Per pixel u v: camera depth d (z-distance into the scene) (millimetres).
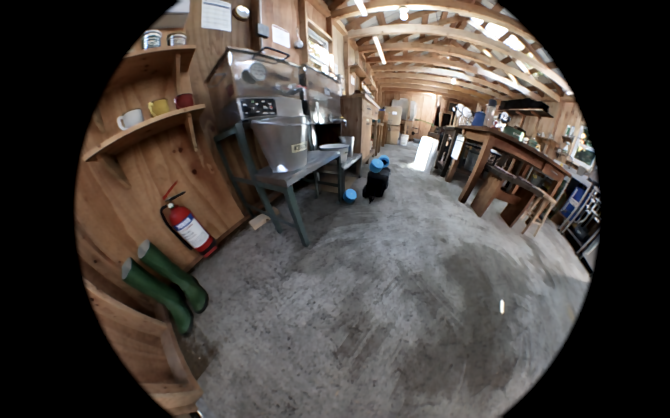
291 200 463
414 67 1842
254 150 844
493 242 535
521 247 419
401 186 1201
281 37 505
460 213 813
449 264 502
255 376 188
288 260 599
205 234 490
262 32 324
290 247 666
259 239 713
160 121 157
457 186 1213
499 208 819
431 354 228
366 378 210
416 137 5229
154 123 139
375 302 425
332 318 387
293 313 399
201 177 489
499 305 252
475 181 762
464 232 653
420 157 1663
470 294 354
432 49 934
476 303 313
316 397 161
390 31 795
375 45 1296
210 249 509
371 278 510
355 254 618
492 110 430
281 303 428
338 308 417
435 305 369
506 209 659
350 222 812
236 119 373
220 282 465
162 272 241
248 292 450
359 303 428
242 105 337
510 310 203
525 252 375
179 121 258
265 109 432
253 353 254
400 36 1189
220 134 431
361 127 1112
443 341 250
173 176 345
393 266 546
